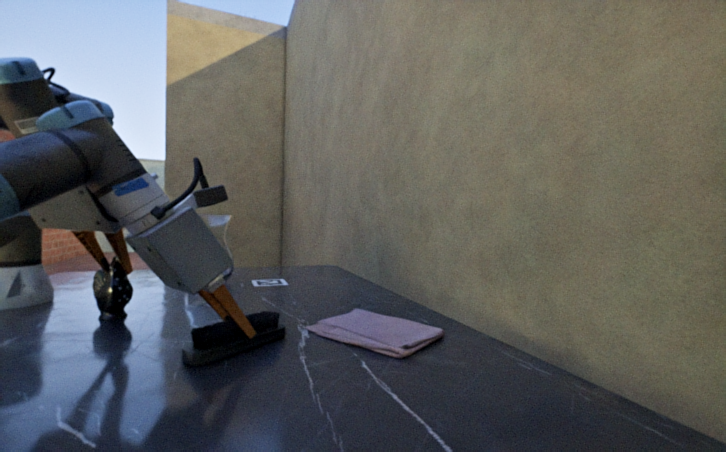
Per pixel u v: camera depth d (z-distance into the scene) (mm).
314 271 1274
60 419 329
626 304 481
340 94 1763
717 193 393
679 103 428
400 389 406
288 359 482
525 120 651
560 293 577
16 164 318
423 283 983
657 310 446
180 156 3245
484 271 750
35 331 566
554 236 590
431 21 965
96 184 395
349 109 1625
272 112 3540
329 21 1986
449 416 352
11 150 322
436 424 338
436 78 937
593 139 529
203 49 3285
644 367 459
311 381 420
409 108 1077
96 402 360
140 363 456
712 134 398
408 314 729
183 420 333
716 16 396
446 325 659
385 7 1259
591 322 527
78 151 367
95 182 394
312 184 2331
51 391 380
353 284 1044
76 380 406
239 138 3432
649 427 343
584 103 543
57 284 929
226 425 327
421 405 372
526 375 452
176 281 431
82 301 761
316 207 2213
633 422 351
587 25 540
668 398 434
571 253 560
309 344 541
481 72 769
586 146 539
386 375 441
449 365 477
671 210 434
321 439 310
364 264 1414
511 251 679
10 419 327
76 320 628
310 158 2402
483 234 754
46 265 6133
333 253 1837
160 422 329
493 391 407
